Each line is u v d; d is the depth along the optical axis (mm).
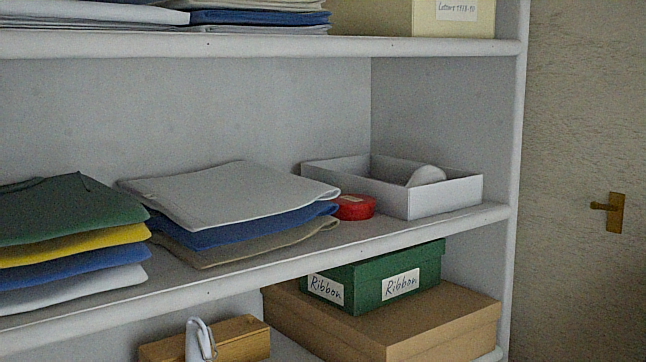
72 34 516
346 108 1155
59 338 549
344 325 899
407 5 789
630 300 865
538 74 936
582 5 865
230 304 1064
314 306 964
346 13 886
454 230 875
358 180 938
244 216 701
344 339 904
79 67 844
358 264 910
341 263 750
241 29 684
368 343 858
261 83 1030
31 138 821
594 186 887
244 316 1004
